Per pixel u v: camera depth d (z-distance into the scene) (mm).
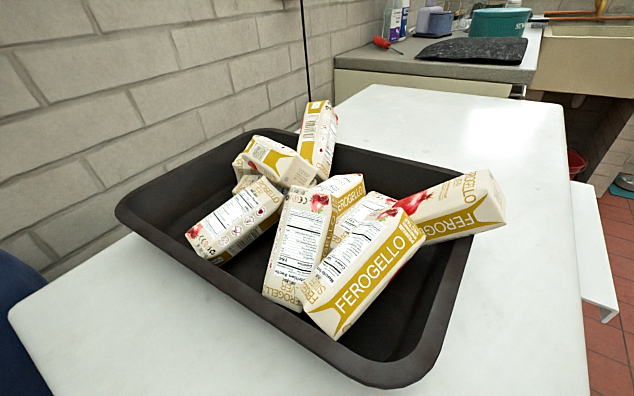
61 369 225
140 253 324
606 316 268
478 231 212
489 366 210
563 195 366
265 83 724
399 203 266
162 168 559
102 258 321
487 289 262
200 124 601
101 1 404
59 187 429
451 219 215
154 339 241
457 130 542
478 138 510
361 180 339
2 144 365
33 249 425
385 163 353
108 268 308
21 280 334
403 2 1047
